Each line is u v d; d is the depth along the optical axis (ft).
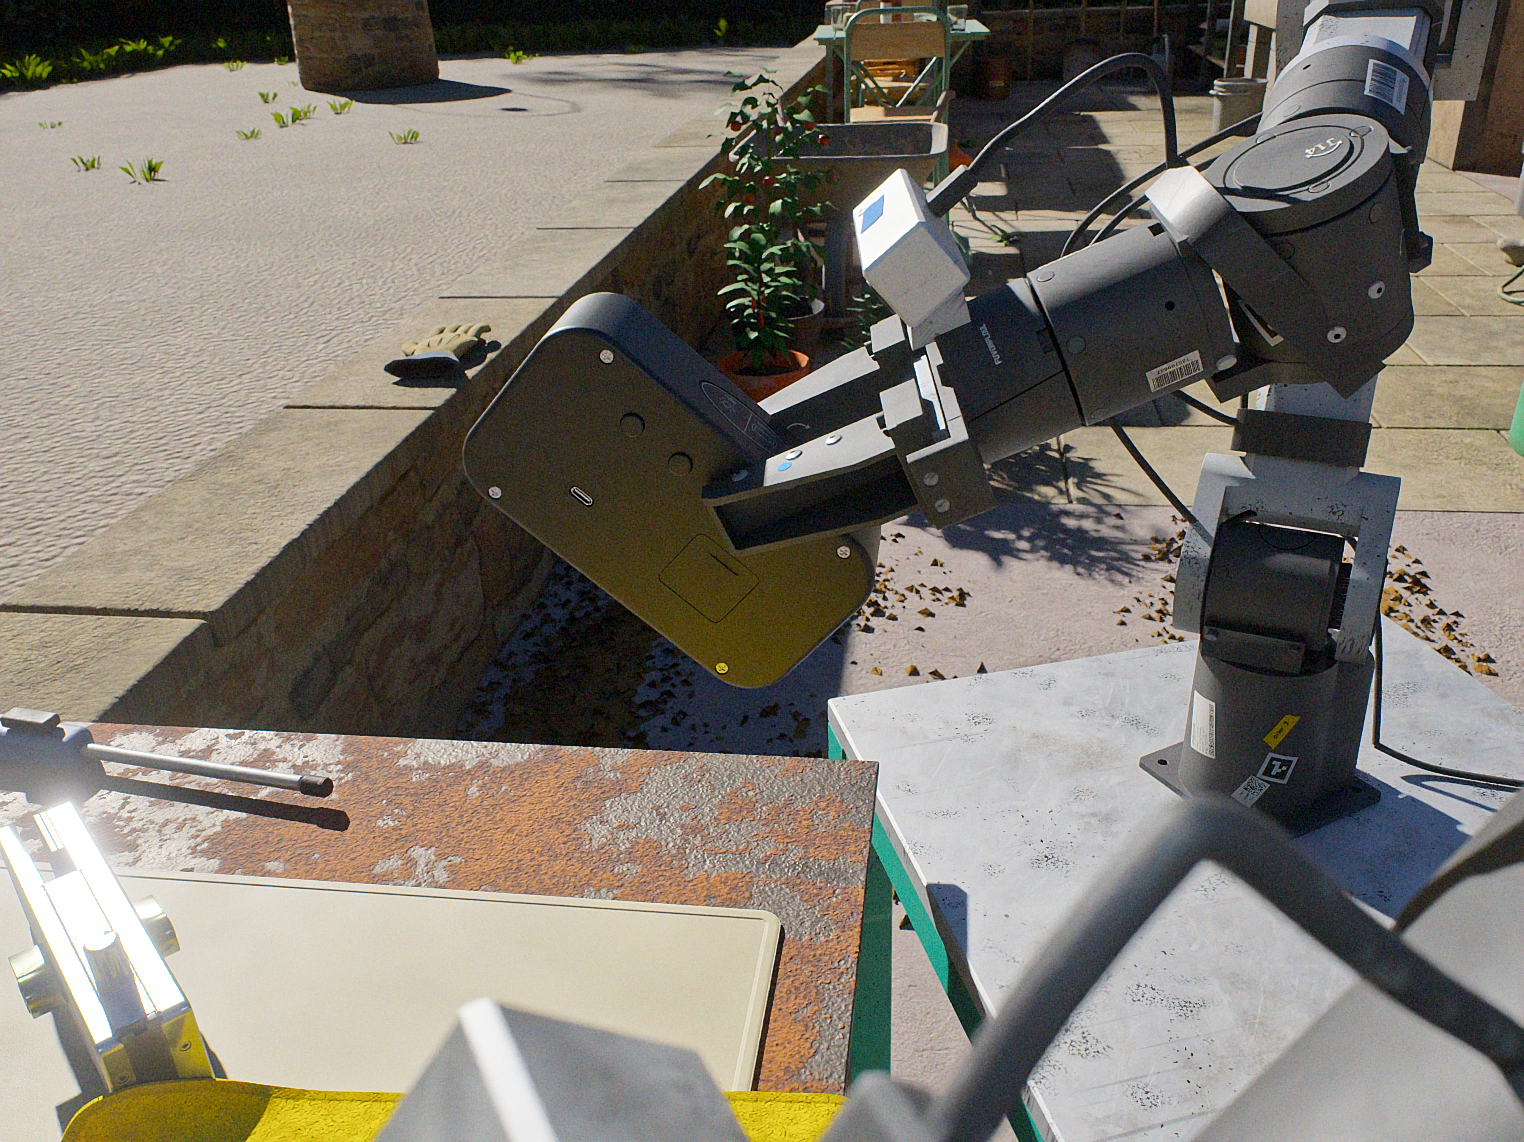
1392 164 1.321
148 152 26.740
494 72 40.757
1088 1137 1.613
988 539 8.208
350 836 2.009
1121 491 8.818
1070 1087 1.683
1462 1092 0.327
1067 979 0.234
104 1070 1.419
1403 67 1.481
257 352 12.849
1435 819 2.149
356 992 1.697
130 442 10.580
